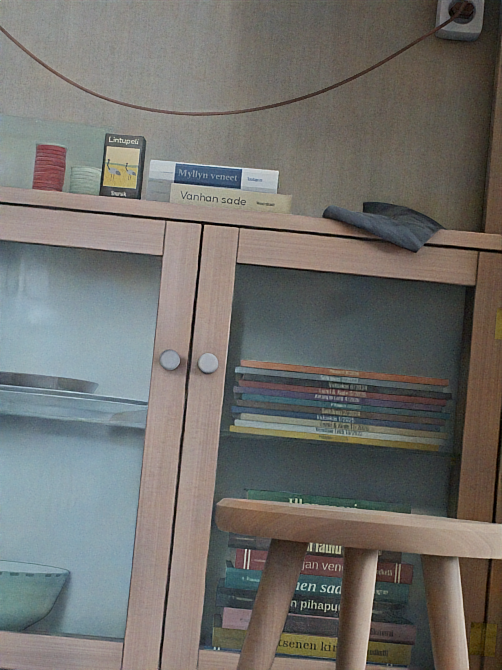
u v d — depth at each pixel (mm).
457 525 1560
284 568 1624
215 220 2072
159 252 2069
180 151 2412
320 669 2032
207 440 2051
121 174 2094
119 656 2028
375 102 2425
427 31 2435
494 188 2376
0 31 2420
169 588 2035
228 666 2030
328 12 2434
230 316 2065
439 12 2400
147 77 2420
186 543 2040
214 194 2094
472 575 2045
